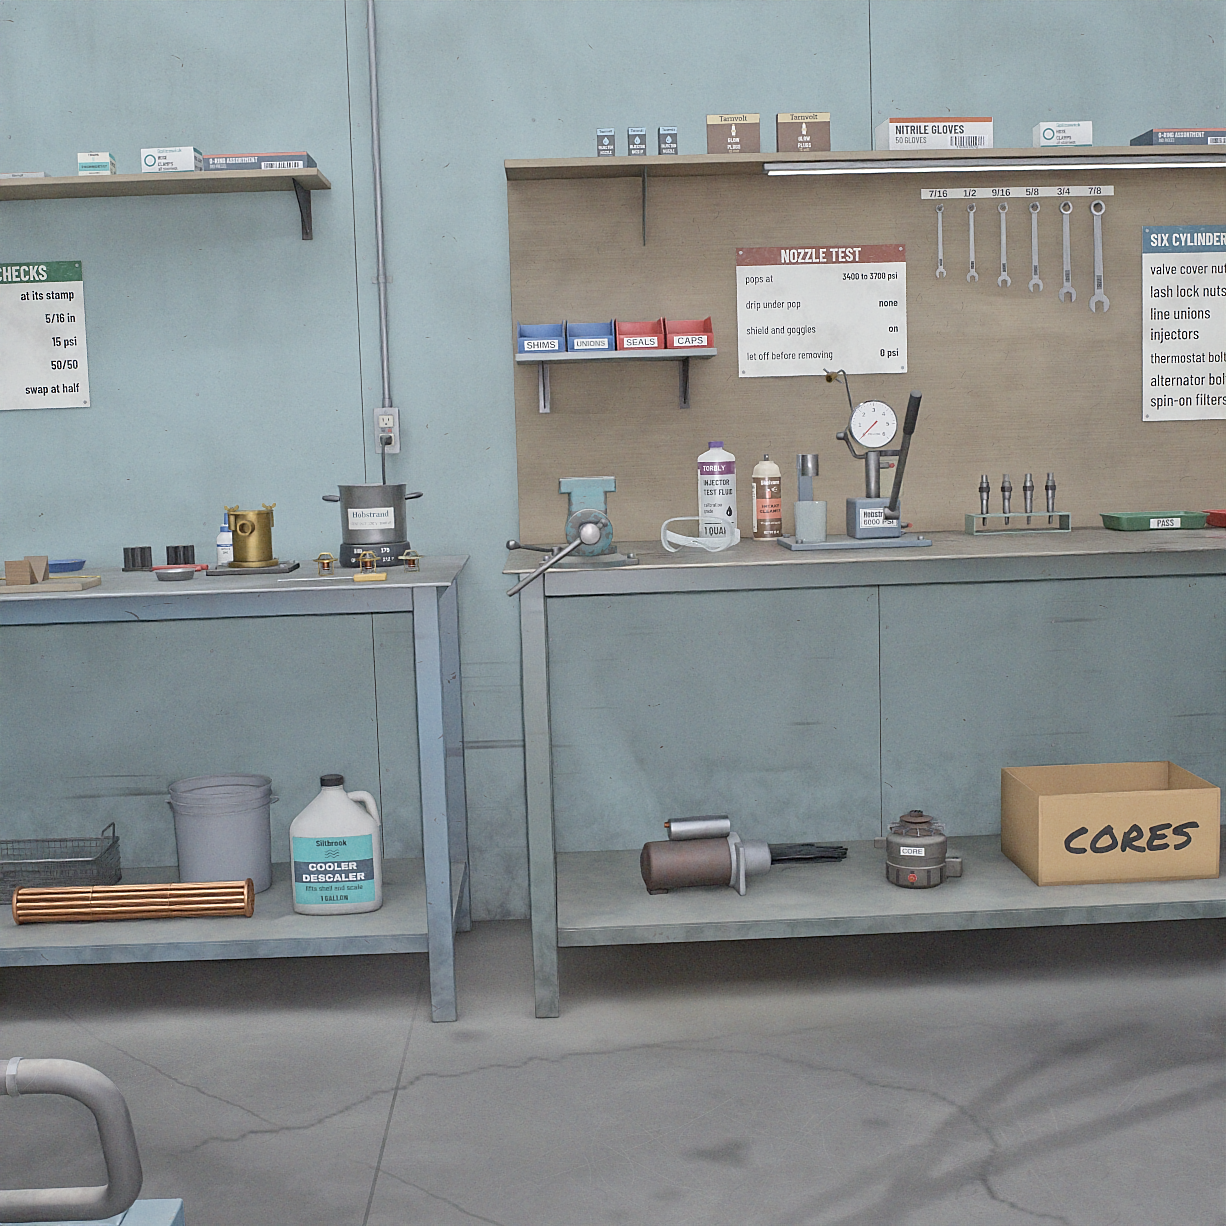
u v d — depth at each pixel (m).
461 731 3.863
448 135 3.791
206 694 3.915
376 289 3.824
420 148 3.792
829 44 3.796
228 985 3.574
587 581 3.231
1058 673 3.979
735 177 3.803
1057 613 3.963
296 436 3.855
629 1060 3.081
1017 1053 3.048
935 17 3.797
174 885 3.455
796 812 3.996
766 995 3.412
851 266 3.831
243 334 3.825
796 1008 3.329
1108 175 3.830
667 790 3.979
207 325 3.820
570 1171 2.620
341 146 3.785
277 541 3.881
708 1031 3.217
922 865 3.501
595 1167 2.632
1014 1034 3.144
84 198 3.778
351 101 3.775
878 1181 2.549
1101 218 3.841
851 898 3.469
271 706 3.924
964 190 3.821
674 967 3.610
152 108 3.761
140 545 3.871
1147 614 3.971
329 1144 2.747
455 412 3.862
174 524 3.868
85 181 3.559
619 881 3.659
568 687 3.943
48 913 3.427
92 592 3.201
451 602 3.829
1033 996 3.349
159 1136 2.794
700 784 3.980
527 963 3.668
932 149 3.633
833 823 4.002
